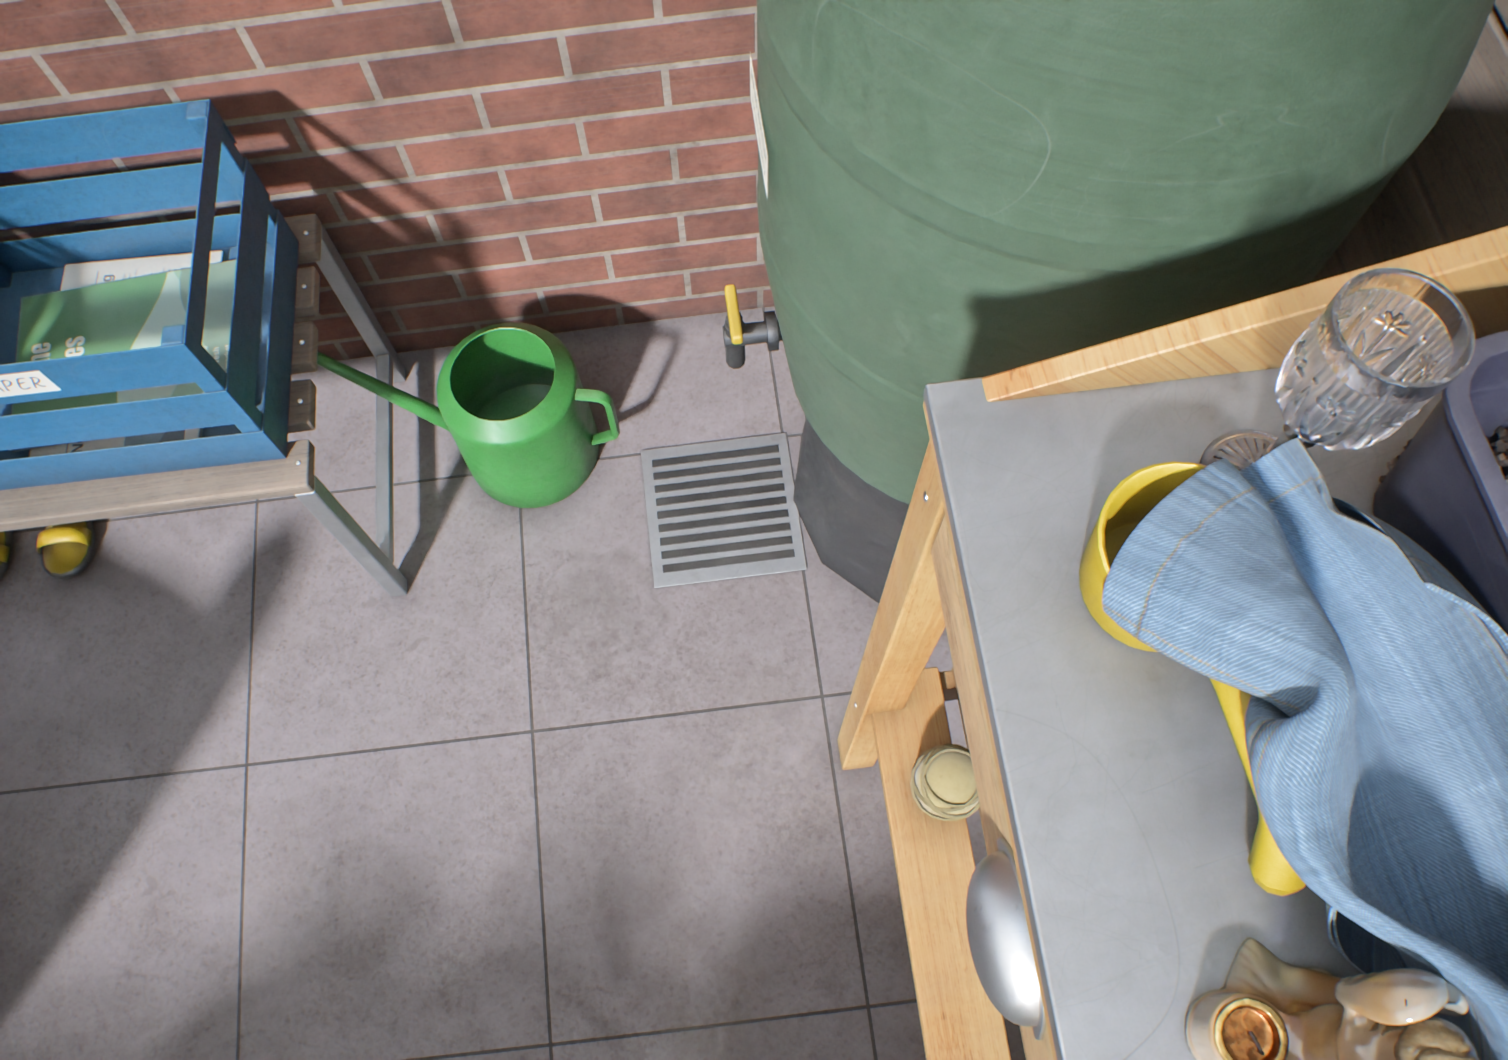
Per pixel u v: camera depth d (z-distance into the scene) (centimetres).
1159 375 56.2
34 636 151.9
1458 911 45.6
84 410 105.9
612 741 143.1
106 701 148.0
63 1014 133.7
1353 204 67.5
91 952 136.3
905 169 67.2
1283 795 40.5
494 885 137.2
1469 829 46.2
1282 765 40.4
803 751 141.6
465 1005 132.3
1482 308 53.3
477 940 135.0
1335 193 64.7
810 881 135.8
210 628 151.2
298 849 139.8
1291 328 53.2
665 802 140.0
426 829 140.1
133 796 143.2
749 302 164.1
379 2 108.0
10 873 140.2
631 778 141.3
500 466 143.2
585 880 137.0
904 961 131.9
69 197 118.2
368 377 146.0
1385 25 55.0
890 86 64.1
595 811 140.0
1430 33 57.2
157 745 145.5
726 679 145.4
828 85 68.0
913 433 95.1
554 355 140.0
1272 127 58.8
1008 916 53.7
